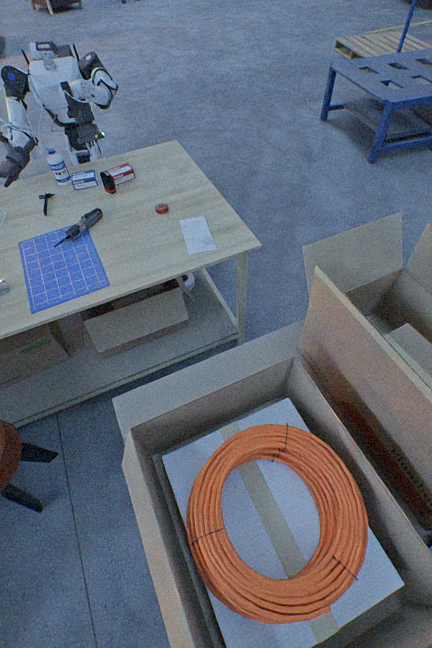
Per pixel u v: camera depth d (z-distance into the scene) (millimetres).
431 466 706
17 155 1585
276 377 899
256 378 846
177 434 902
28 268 1348
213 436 830
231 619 623
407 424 725
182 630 576
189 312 2009
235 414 983
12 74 1686
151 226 1482
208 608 739
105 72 1708
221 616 626
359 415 912
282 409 864
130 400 1048
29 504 1500
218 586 609
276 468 780
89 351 1871
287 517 720
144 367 1797
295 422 843
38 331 1658
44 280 1304
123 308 1606
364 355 776
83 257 1374
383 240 976
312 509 727
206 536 634
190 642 541
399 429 765
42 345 1676
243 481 765
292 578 635
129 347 1858
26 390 1742
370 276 1004
